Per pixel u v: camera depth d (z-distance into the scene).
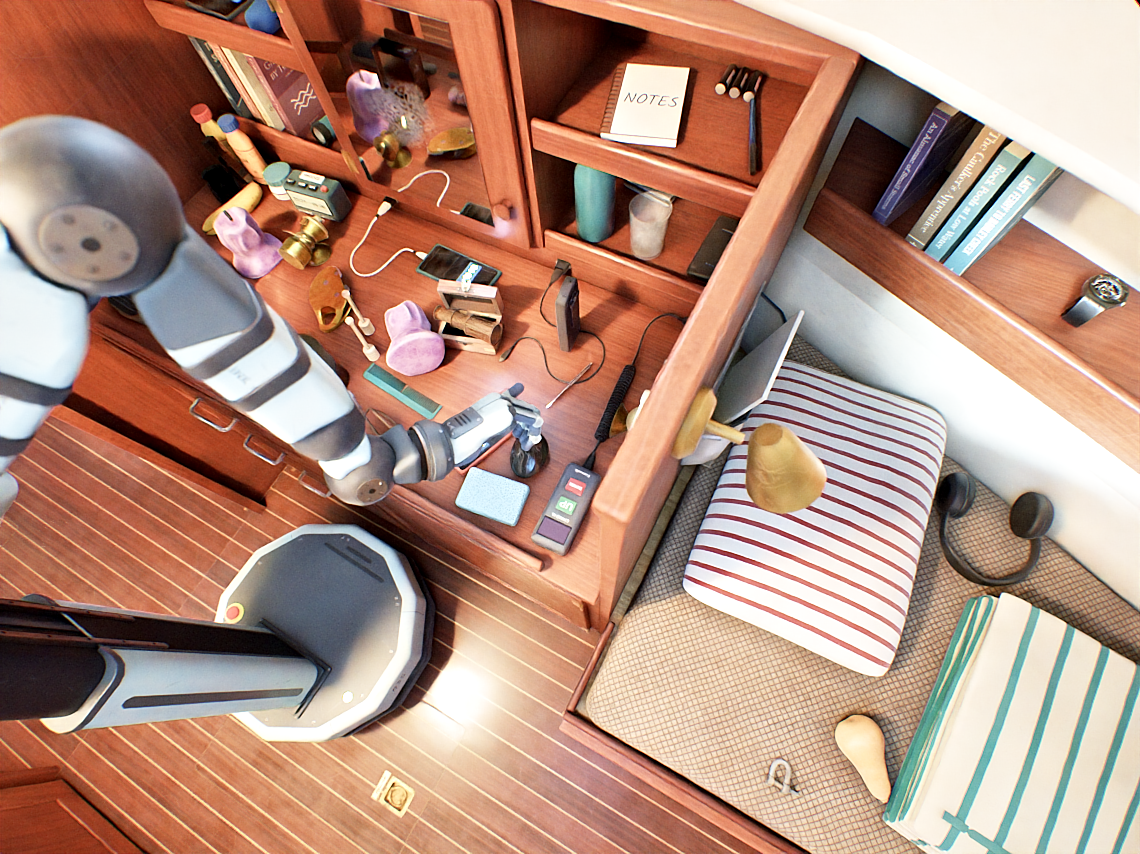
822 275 1.099
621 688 0.917
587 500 0.812
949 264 0.702
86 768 1.464
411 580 1.400
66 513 1.763
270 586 1.379
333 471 0.496
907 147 0.816
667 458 0.483
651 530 1.061
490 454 0.877
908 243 0.686
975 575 0.915
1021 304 0.699
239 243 0.983
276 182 1.088
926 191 0.766
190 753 1.463
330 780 1.418
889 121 0.813
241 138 1.057
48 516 1.763
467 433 0.573
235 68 1.018
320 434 0.456
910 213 0.767
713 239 0.934
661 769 0.922
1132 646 0.888
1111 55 0.349
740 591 0.886
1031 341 0.630
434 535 1.218
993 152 0.586
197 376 0.366
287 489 1.746
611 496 0.344
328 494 1.442
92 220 0.271
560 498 0.811
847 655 0.850
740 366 0.883
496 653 1.514
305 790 1.412
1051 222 0.728
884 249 0.708
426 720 1.459
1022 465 0.979
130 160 0.284
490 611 1.559
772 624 0.879
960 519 0.987
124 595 1.645
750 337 0.909
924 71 0.455
